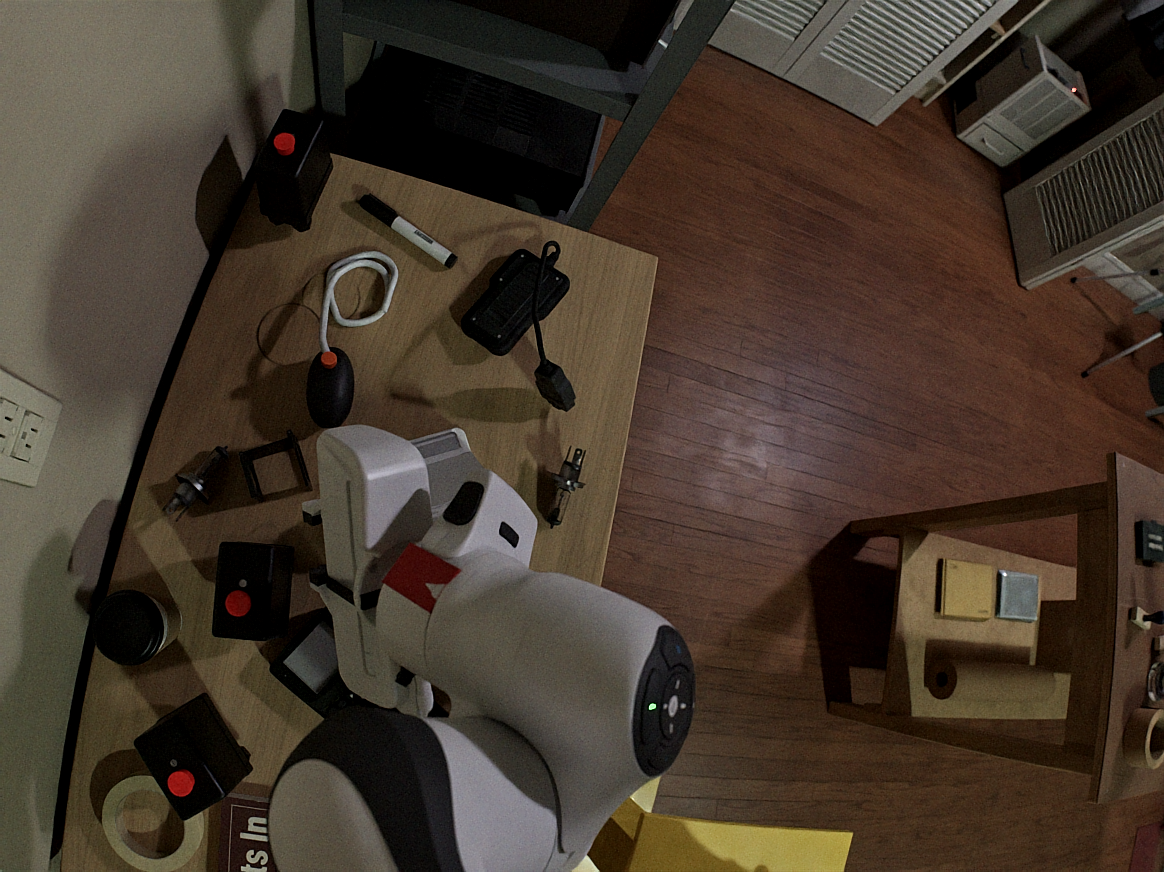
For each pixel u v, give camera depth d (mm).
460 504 386
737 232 1914
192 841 496
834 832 758
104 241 437
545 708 277
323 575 468
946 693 1391
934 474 1930
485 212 767
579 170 1022
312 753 229
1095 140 1955
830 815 1553
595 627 287
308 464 639
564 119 1040
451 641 319
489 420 707
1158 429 2478
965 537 1913
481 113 1089
